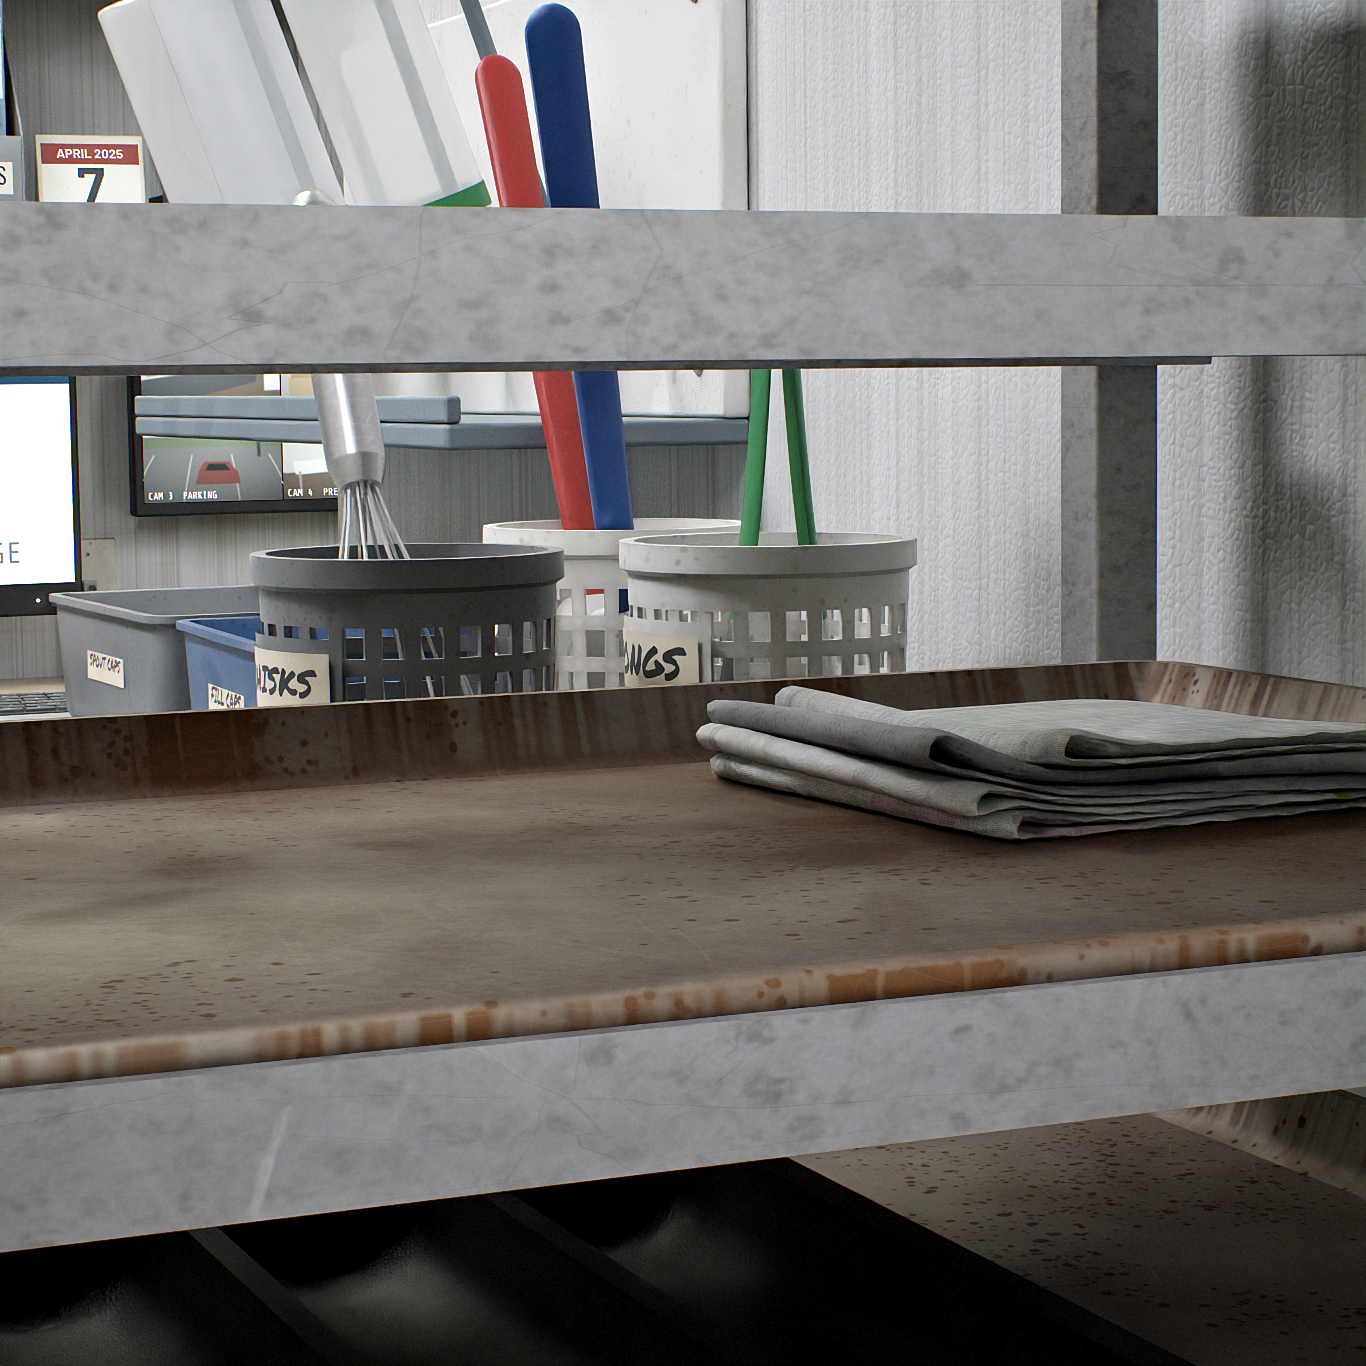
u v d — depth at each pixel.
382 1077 0.474
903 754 0.815
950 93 1.258
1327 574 1.040
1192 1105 0.533
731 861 0.777
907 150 1.293
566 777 0.945
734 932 0.677
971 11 1.239
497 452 1.752
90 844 0.818
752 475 1.186
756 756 0.900
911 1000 0.511
